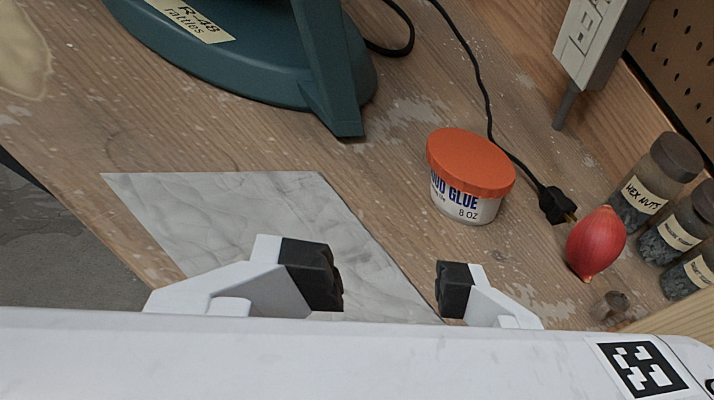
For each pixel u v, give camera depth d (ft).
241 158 0.732
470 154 0.800
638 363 0.207
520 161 1.051
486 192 0.807
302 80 0.764
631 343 0.219
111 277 2.744
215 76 0.721
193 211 0.656
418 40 1.067
